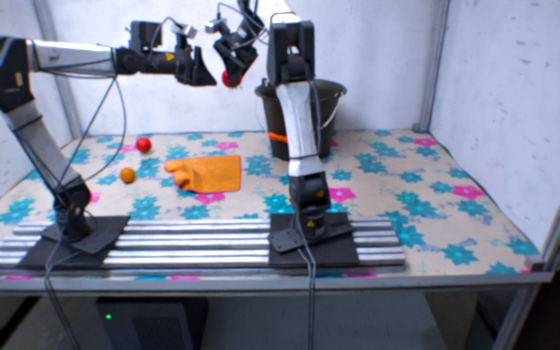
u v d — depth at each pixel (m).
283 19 0.759
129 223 0.949
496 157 1.069
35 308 1.882
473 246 0.899
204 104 1.557
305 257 0.811
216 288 0.837
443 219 1.003
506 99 1.009
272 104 1.231
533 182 0.895
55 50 0.710
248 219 0.954
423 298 1.591
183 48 0.934
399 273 0.826
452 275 0.817
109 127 1.607
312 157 0.807
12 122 0.686
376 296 1.610
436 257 0.869
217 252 0.842
